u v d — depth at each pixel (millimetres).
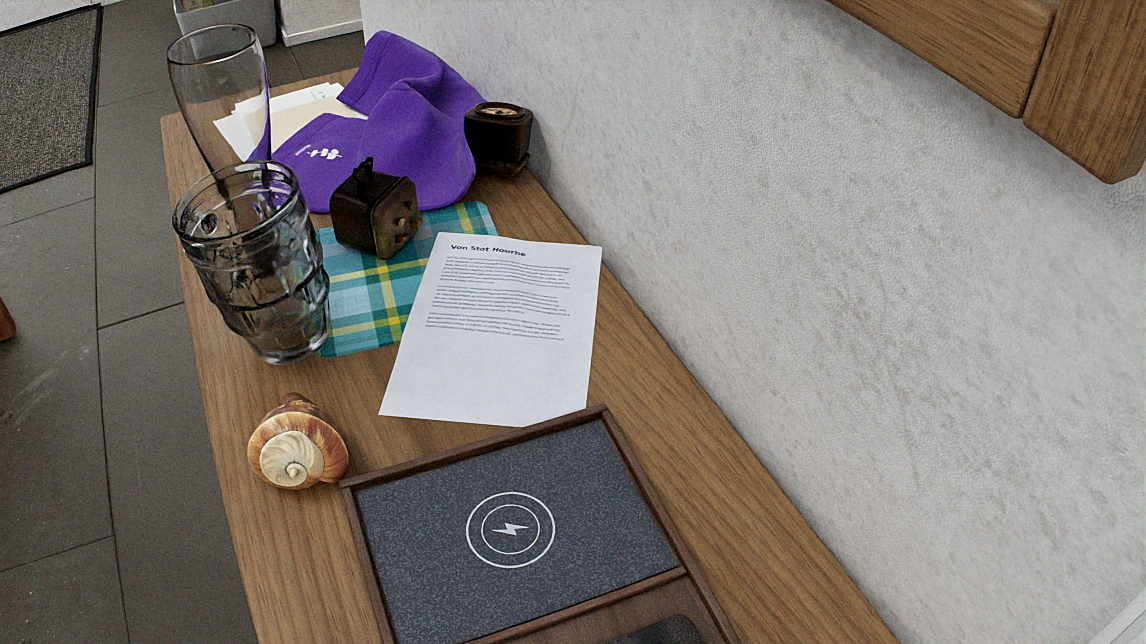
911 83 353
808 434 522
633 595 471
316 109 896
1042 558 355
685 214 587
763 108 463
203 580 1319
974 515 394
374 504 514
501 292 674
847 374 466
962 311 367
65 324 1768
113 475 1467
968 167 338
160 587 1301
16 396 1599
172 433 1551
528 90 795
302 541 504
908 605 467
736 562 501
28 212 2096
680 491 540
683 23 511
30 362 1674
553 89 737
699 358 634
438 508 514
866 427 462
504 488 526
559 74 715
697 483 545
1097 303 294
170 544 1366
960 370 379
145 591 1293
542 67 745
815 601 481
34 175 2225
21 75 2748
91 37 2970
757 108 469
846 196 421
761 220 501
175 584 1308
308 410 524
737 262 542
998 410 361
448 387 603
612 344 639
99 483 1451
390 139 793
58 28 3069
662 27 535
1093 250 289
